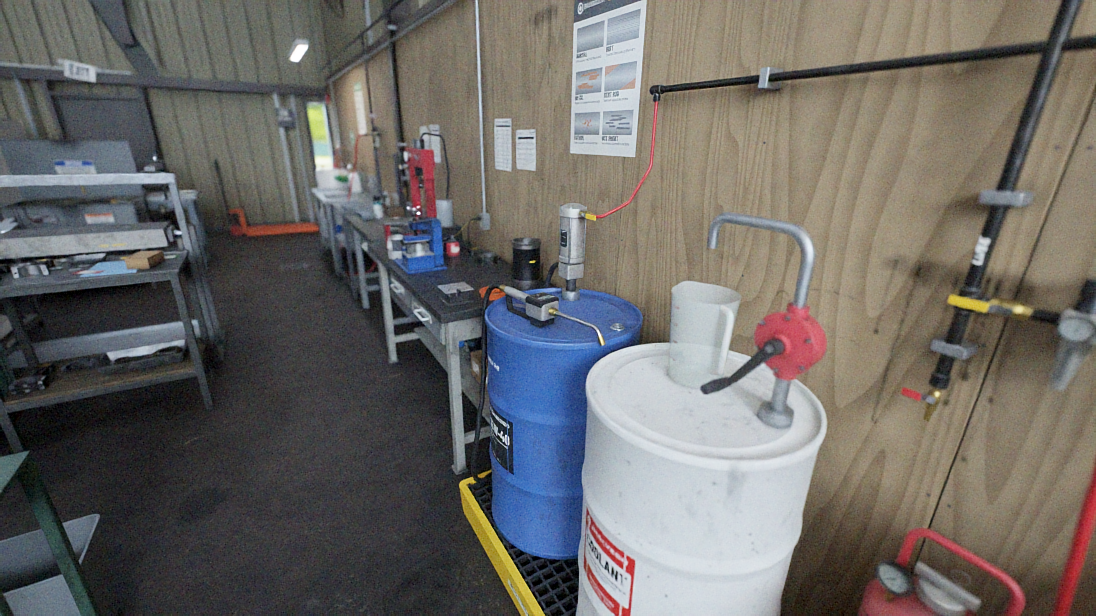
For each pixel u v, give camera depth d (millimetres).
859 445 1227
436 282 2437
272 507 2147
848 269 1178
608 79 1827
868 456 1212
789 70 1223
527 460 1614
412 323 4259
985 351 974
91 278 2414
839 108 1135
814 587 1415
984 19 895
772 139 1293
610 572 1163
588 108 1964
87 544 1492
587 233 2121
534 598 1582
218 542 1962
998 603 1029
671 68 1554
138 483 2283
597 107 1912
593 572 1239
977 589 1058
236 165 7969
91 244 3013
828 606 1385
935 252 1018
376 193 5734
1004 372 954
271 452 2514
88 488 2248
